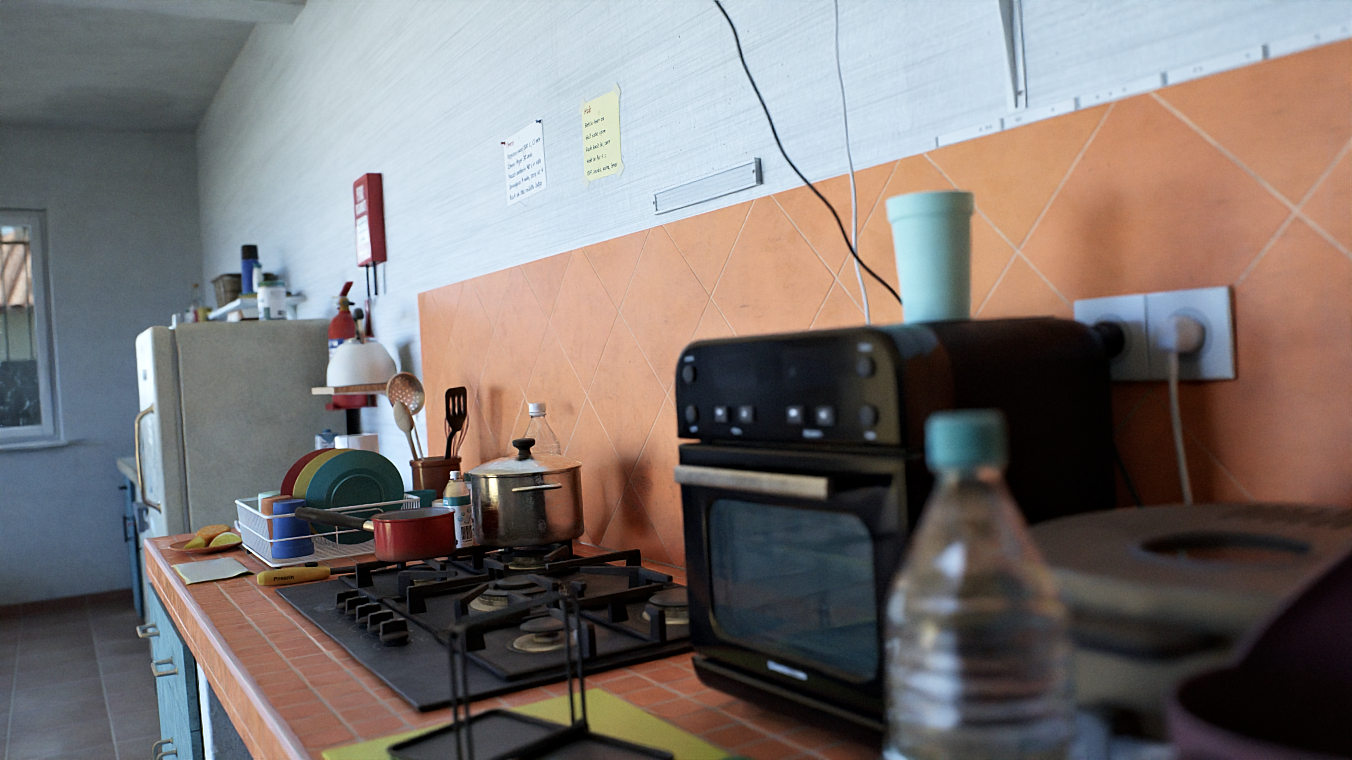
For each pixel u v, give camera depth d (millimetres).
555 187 2145
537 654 1276
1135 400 1029
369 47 3221
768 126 1526
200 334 3279
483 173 2475
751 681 1018
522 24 2238
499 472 1779
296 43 4075
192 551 2227
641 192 1850
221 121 5752
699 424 1063
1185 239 972
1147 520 765
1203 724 464
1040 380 924
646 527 1888
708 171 1666
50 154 6255
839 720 911
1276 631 469
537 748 945
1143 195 1007
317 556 2016
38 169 6220
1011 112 1146
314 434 3459
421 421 2989
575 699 1109
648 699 1106
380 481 2122
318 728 1069
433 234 2805
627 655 1248
